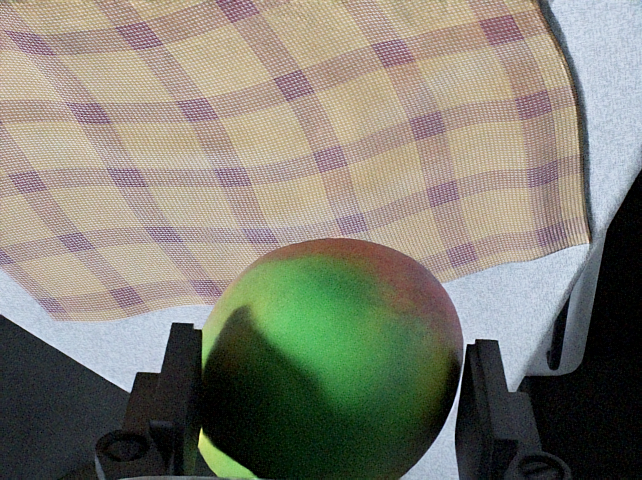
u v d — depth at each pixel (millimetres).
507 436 250
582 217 496
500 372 270
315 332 269
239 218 505
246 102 452
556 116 450
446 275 531
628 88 440
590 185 483
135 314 562
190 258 530
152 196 497
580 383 2144
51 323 576
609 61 430
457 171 478
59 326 578
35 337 1734
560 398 2136
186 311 564
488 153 468
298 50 430
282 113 456
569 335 1288
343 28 421
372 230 508
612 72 434
